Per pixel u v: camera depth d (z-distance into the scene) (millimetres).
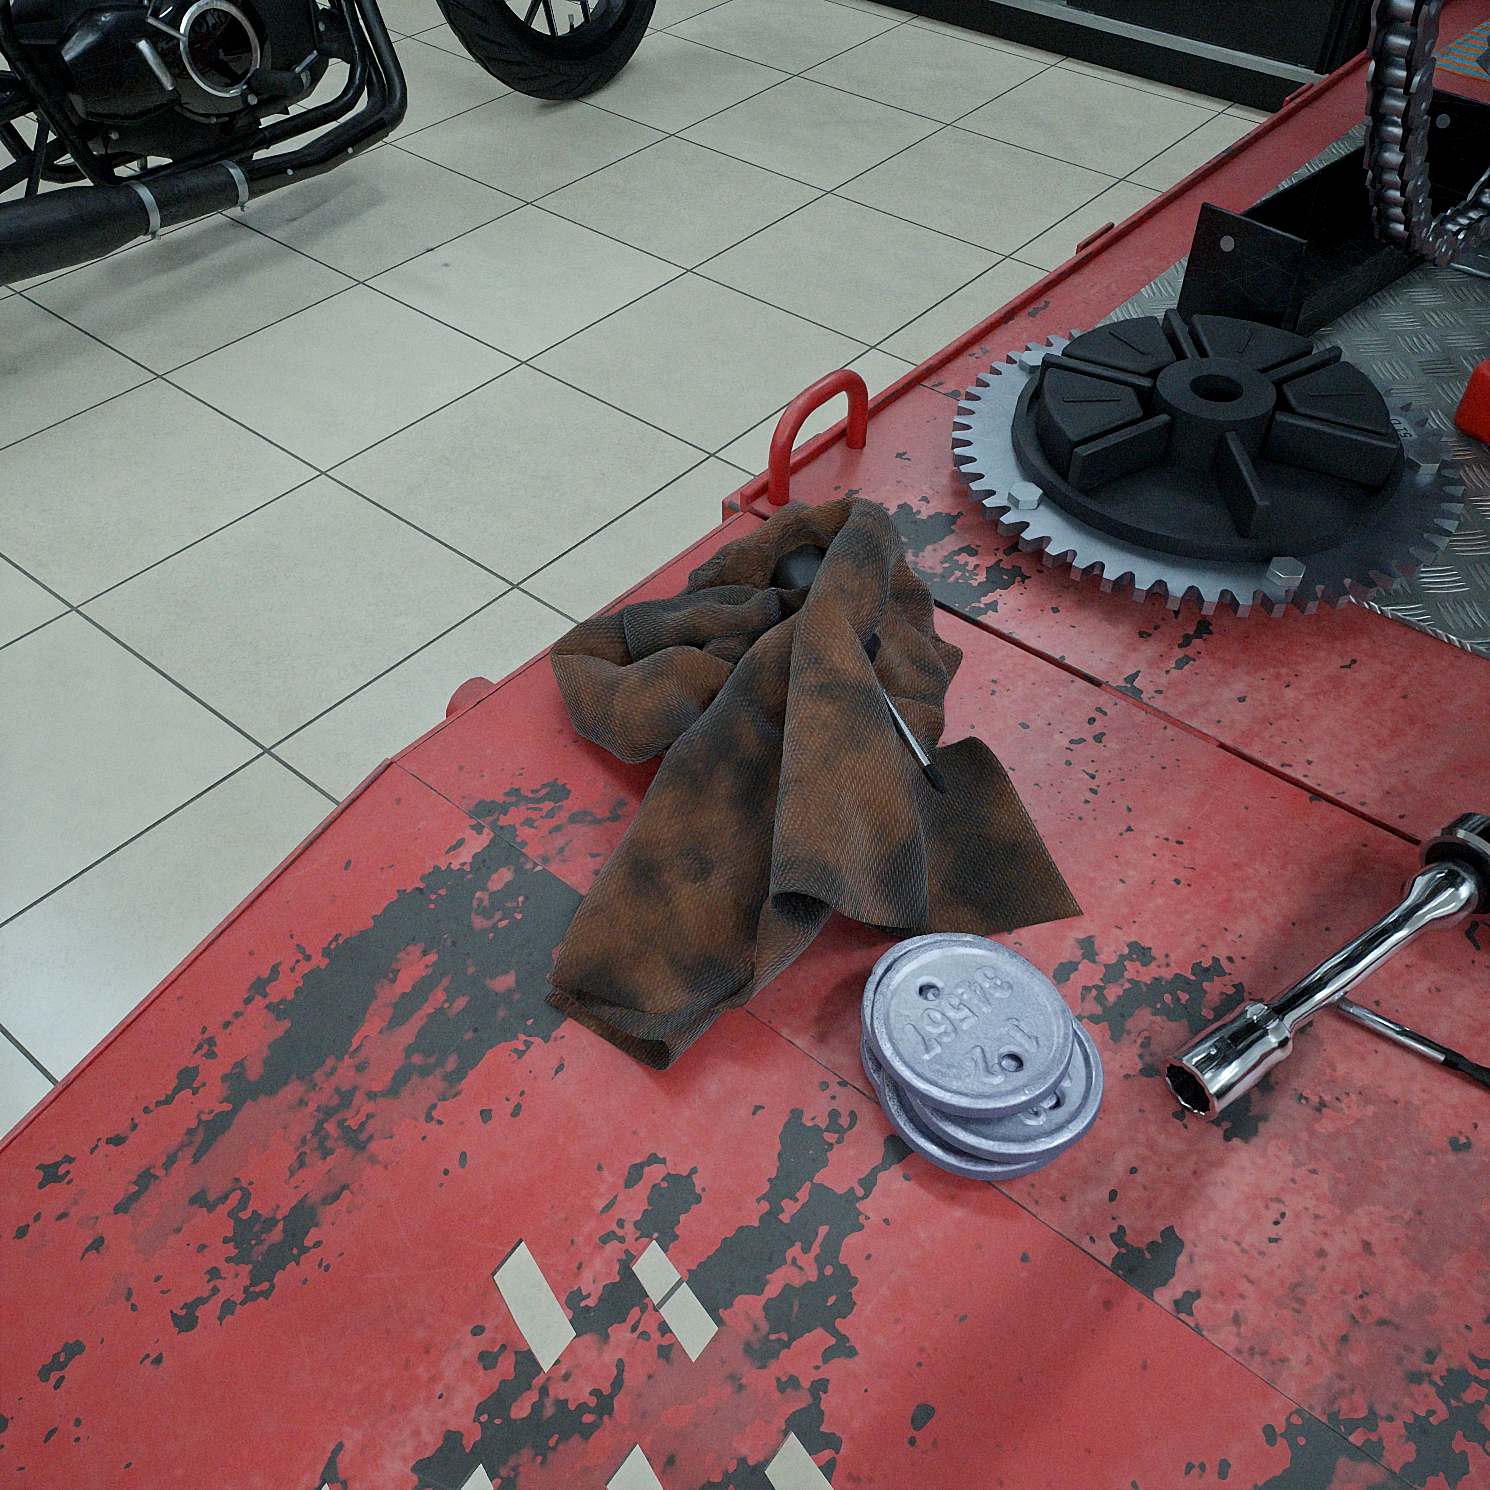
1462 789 627
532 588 1934
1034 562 739
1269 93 3009
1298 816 616
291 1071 563
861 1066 529
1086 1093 492
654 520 2042
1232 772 634
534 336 2398
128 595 1921
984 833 607
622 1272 501
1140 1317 466
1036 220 2694
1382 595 712
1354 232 975
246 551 1989
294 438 2183
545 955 573
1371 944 538
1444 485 743
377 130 2569
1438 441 779
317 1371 500
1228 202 1026
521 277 2539
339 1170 538
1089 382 757
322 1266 519
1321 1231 485
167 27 2230
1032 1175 499
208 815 1646
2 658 1833
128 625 1878
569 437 2189
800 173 2835
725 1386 475
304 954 591
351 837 619
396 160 2869
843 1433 462
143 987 1480
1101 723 656
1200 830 610
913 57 3251
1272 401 735
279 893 610
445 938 585
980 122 3004
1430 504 731
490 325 2422
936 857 596
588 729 630
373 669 1820
